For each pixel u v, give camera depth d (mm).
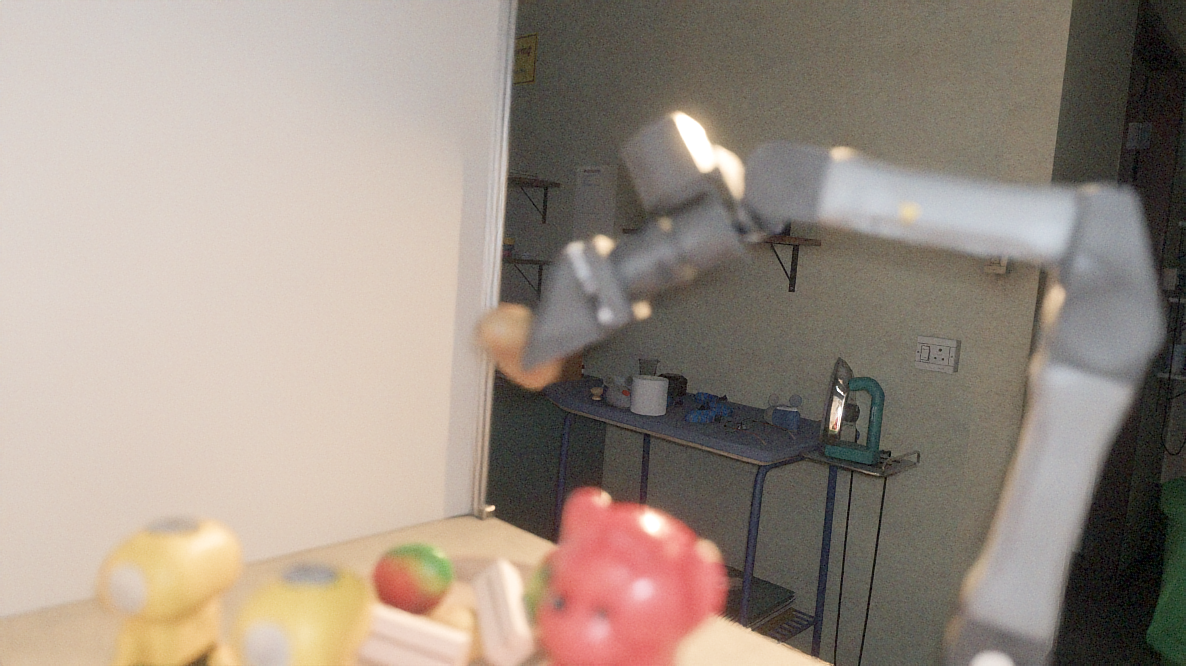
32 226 777
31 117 765
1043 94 1890
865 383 1900
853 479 2251
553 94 3086
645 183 673
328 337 1021
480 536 1132
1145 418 3174
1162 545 3369
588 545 499
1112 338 523
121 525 869
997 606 573
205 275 902
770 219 686
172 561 576
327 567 552
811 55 2316
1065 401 548
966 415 2031
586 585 485
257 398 963
